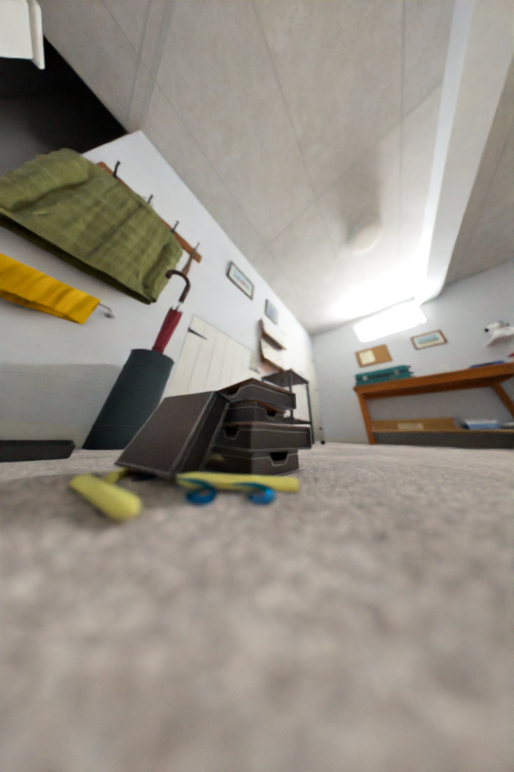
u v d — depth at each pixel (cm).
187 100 99.6
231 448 19.0
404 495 14.3
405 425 155.5
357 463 32.4
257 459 18.7
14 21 31.6
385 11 77.7
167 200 112.6
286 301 245.1
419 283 202.6
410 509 11.4
